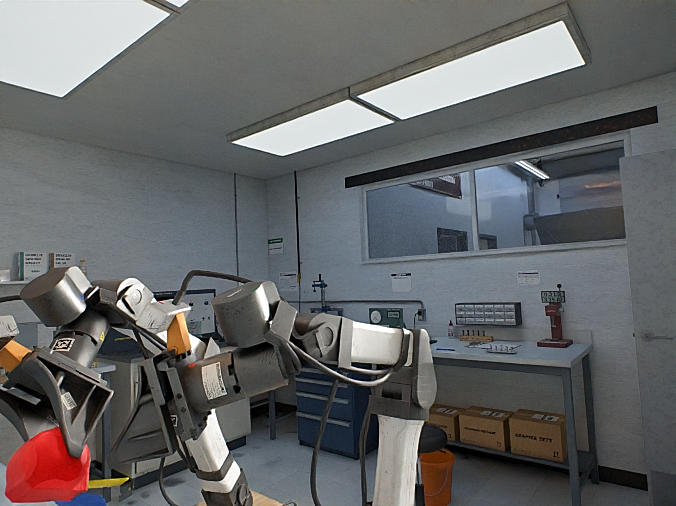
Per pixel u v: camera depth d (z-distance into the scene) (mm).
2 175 3088
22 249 3147
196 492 3006
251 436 4064
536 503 2660
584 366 2917
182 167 4208
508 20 2084
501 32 2127
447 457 2823
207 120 3164
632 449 2803
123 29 1900
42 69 2207
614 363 2875
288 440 3917
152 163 3972
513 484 2912
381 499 665
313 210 4565
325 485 3021
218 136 3513
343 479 3100
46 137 3321
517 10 2008
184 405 464
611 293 2894
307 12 1950
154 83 2557
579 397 2997
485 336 3257
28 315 3145
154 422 469
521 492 2802
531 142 3223
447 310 3612
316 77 2575
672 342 2485
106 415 2957
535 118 3215
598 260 2944
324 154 4147
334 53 2313
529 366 2600
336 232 4366
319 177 4523
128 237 3750
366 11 1963
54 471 460
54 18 1802
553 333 3015
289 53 2292
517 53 2266
